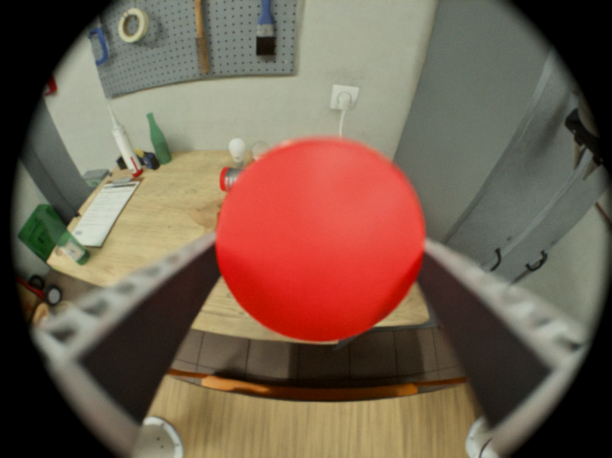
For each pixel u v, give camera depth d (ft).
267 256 0.233
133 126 2.184
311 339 0.249
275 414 1.087
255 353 3.588
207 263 0.221
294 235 0.230
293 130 2.402
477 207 1.225
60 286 3.461
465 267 0.184
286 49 1.620
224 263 0.233
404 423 1.051
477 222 1.343
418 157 1.936
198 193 2.018
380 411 1.122
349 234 0.231
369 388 2.953
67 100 1.559
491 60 0.799
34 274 2.968
